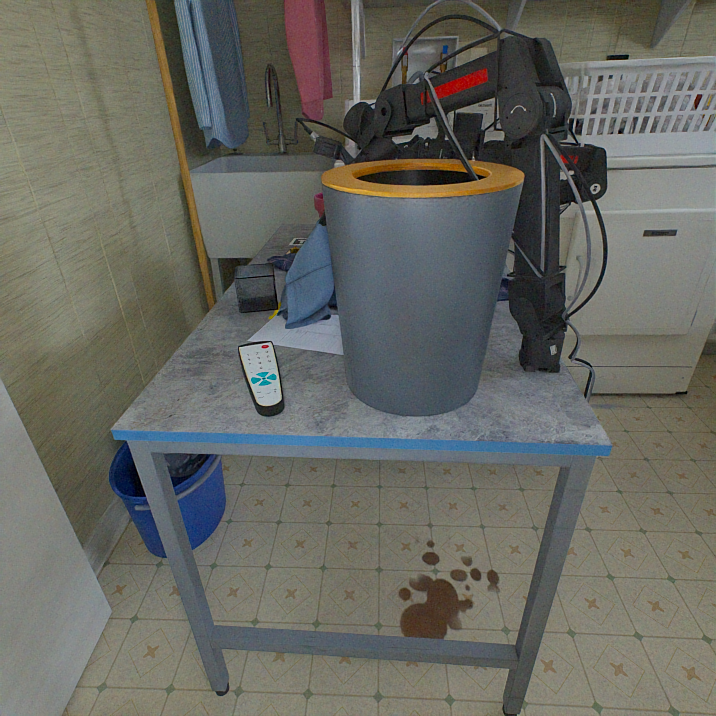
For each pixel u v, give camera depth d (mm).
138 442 674
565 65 1456
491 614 1172
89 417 1298
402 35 2074
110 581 1278
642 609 1177
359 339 628
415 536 1376
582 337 1814
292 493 1532
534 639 838
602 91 1424
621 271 1646
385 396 653
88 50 1299
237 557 1330
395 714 994
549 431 626
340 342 854
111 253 1401
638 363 1860
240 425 653
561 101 621
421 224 505
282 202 1847
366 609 1190
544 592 771
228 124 1962
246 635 927
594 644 1107
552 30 2042
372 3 1916
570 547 1333
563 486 659
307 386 733
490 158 1121
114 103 1421
